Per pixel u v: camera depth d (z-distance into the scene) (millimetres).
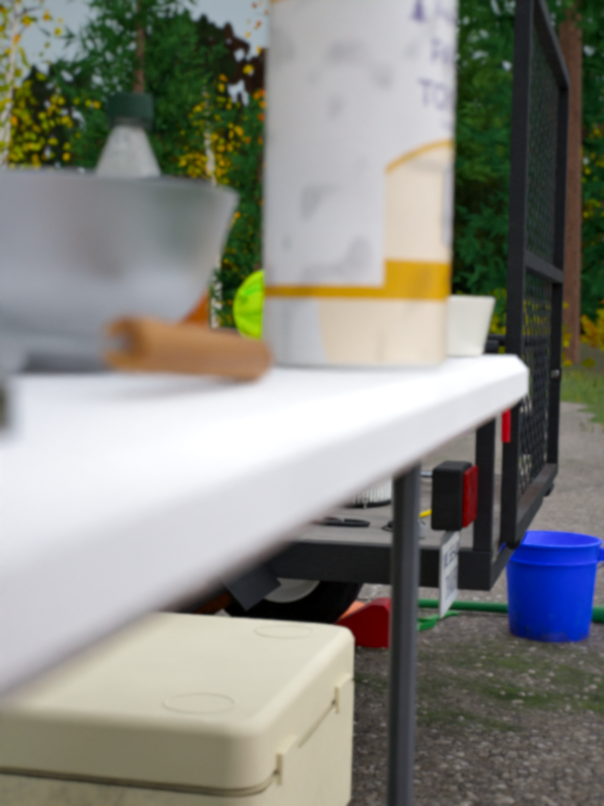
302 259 865
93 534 288
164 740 1470
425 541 2233
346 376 781
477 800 2326
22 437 360
